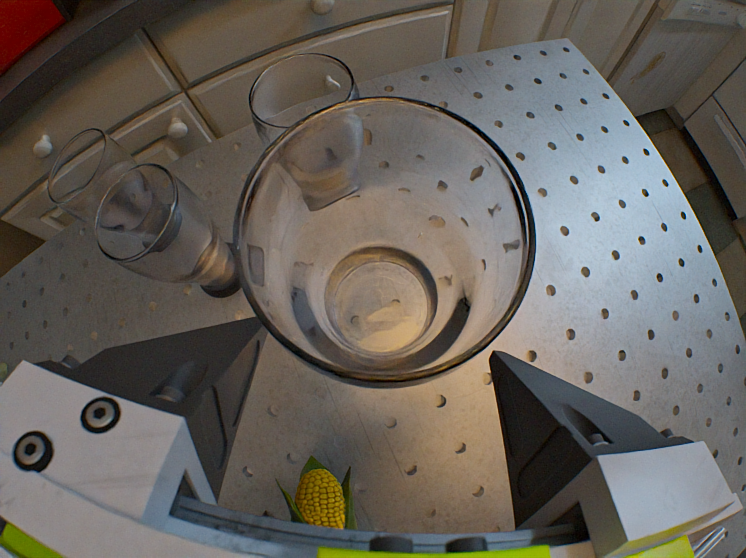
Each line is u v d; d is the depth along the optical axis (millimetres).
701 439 287
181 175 403
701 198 1128
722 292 329
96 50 289
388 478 310
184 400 63
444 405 324
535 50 431
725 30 586
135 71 364
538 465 78
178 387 69
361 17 441
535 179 377
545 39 591
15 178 380
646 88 871
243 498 309
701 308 327
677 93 967
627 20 569
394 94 414
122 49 323
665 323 327
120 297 368
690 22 550
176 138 485
